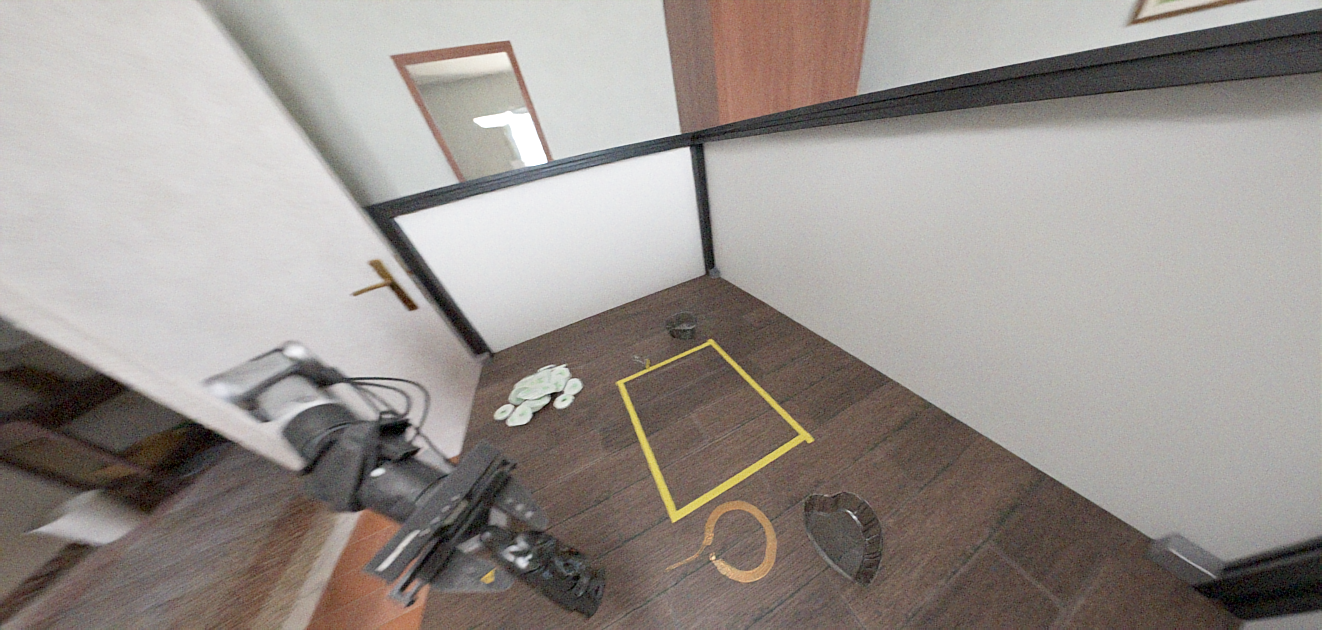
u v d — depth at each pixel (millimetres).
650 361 835
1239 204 224
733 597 389
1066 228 326
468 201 806
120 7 550
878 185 515
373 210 702
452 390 1364
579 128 1742
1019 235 368
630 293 1198
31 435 1266
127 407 1746
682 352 871
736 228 1005
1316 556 225
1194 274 257
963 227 422
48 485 1372
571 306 1112
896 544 403
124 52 579
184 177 708
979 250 415
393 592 230
